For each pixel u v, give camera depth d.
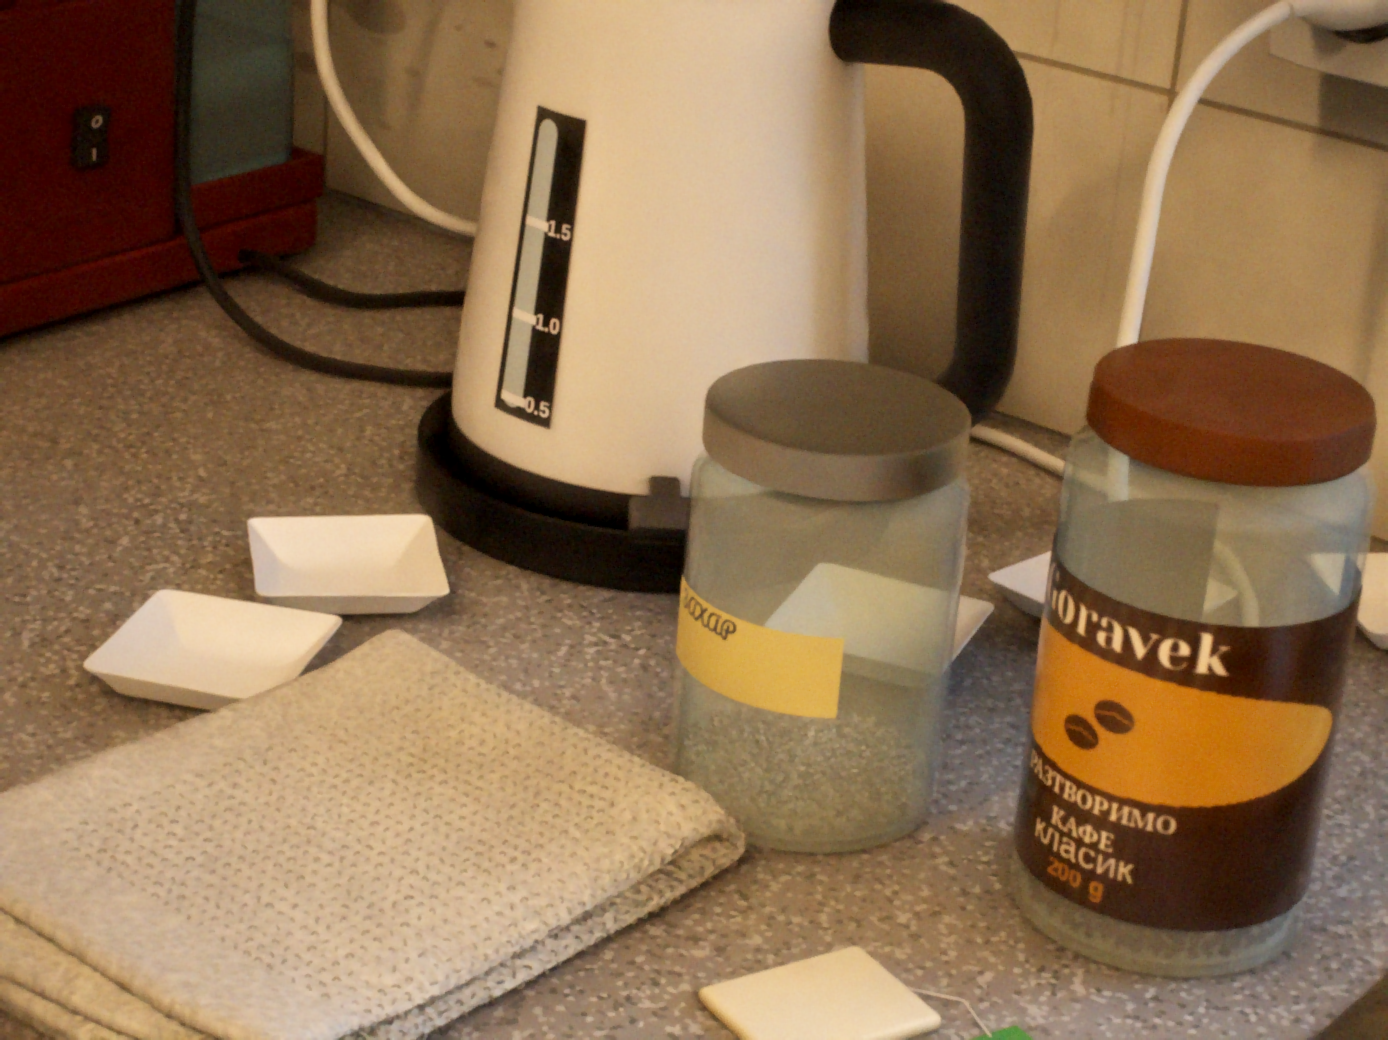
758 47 0.997
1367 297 1.104
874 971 0.815
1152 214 0.938
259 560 1.016
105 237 1.236
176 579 1.024
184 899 0.794
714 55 0.993
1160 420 0.779
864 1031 0.787
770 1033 0.783
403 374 1.206
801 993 0.802
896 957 0.832
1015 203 1.007
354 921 0.791
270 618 0.975
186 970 0.758
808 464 0.834
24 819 0.822
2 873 0.795
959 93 1.000
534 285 1.033
